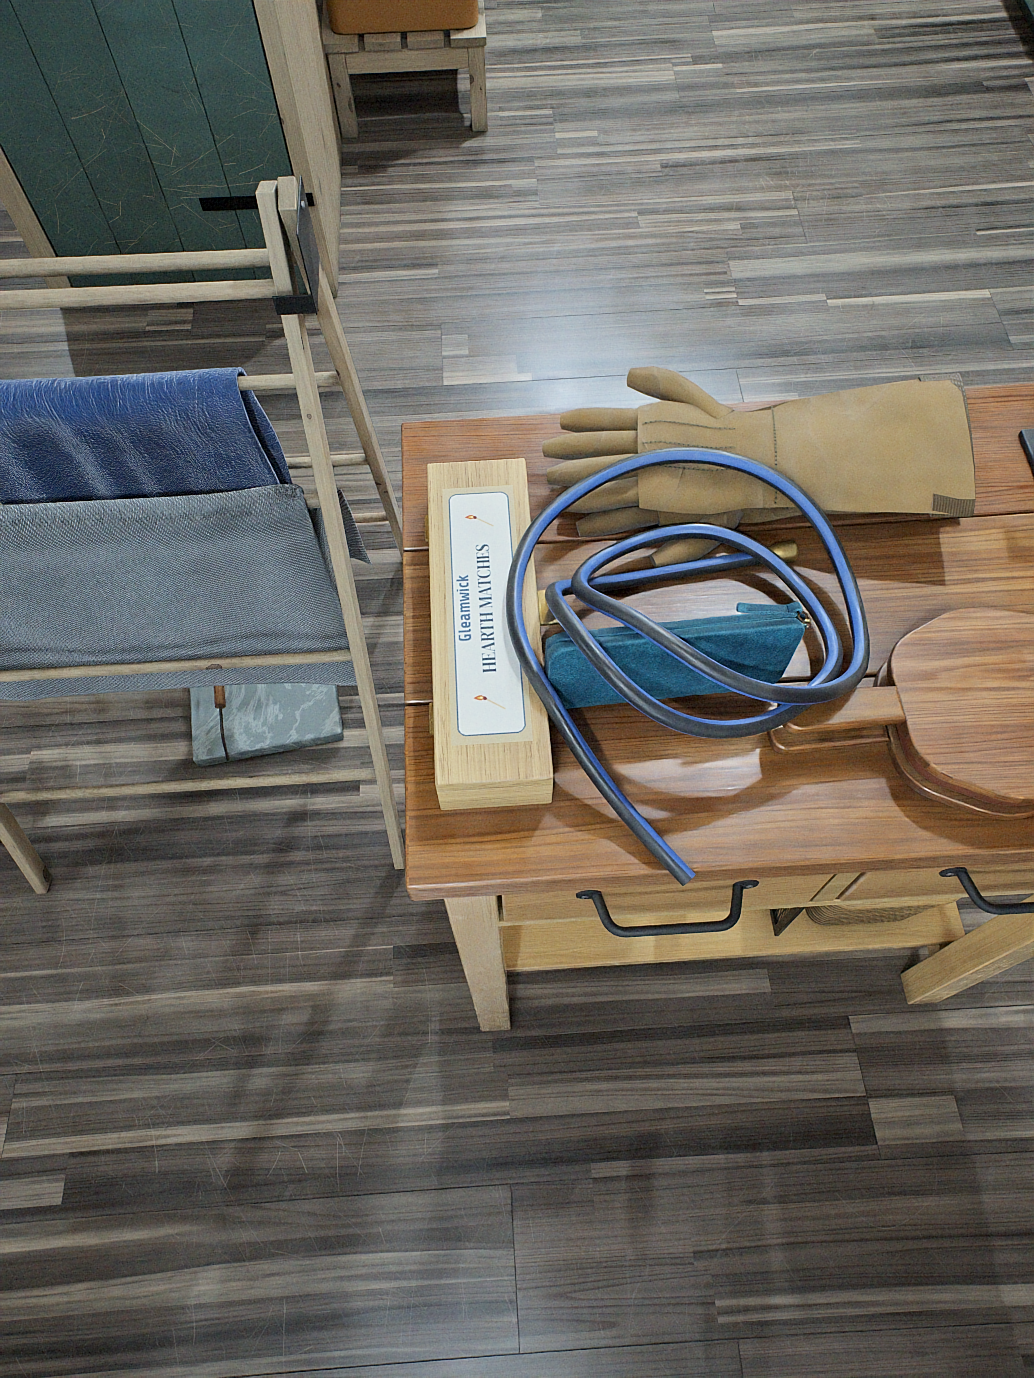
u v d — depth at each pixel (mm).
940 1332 1230
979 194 2282
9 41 1669
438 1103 1362
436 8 2206
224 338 2098
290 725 1613
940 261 2176
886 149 2369
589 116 2454
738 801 718
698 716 752
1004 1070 1373
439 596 749
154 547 1056
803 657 776
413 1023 1413
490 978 1076
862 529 835
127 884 1520
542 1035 1402
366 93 2514
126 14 1641
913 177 2316
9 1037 1414
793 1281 1257
